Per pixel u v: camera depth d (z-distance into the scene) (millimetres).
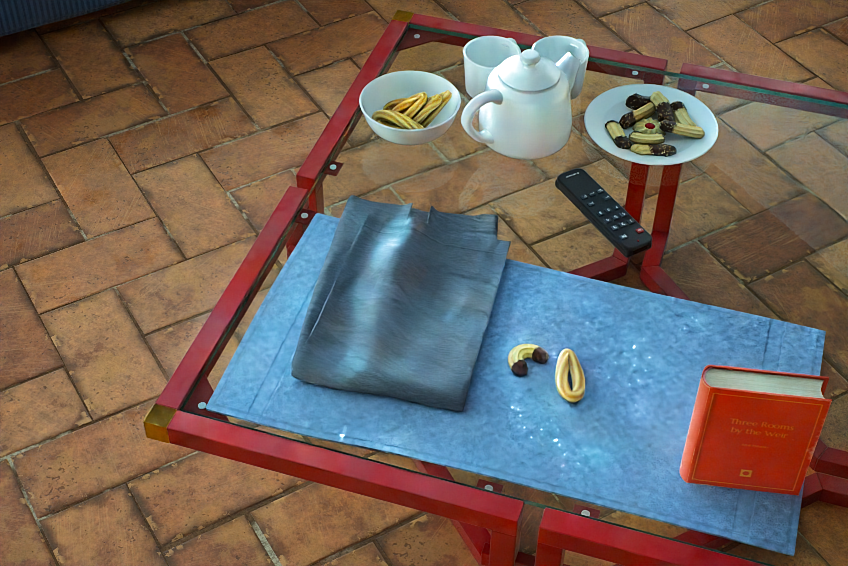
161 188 2426
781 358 1622
